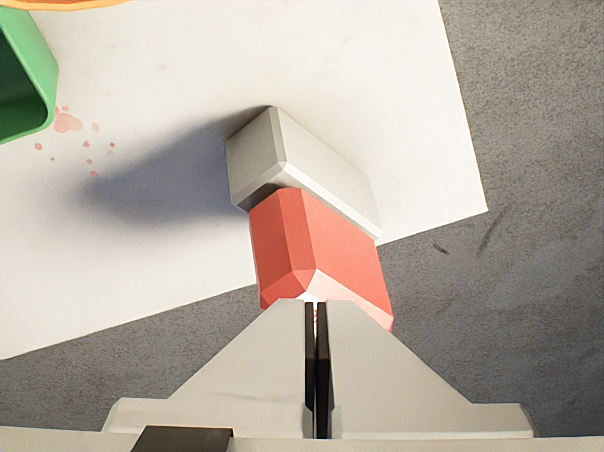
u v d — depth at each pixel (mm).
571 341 2110
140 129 291
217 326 1864
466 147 318
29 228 317
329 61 281
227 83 282
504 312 1975
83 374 1930
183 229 329
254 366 153
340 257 266
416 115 303
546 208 1734
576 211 1753
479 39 1406
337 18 270
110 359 1901
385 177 323
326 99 293
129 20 259
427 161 320
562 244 1825
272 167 273
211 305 1810
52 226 318
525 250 1822
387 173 322
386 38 278
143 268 341
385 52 282
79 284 343
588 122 1575
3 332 359
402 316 1929
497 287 1901
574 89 1511
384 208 335
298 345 164
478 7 1359
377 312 267
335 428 123
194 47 270
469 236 1763
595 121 1575
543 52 1442
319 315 186
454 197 336
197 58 273
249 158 283
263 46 274
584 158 1643
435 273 1834
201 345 1906
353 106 297
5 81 264
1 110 264
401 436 119
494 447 109
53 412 2029
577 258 1868
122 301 354
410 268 1811
